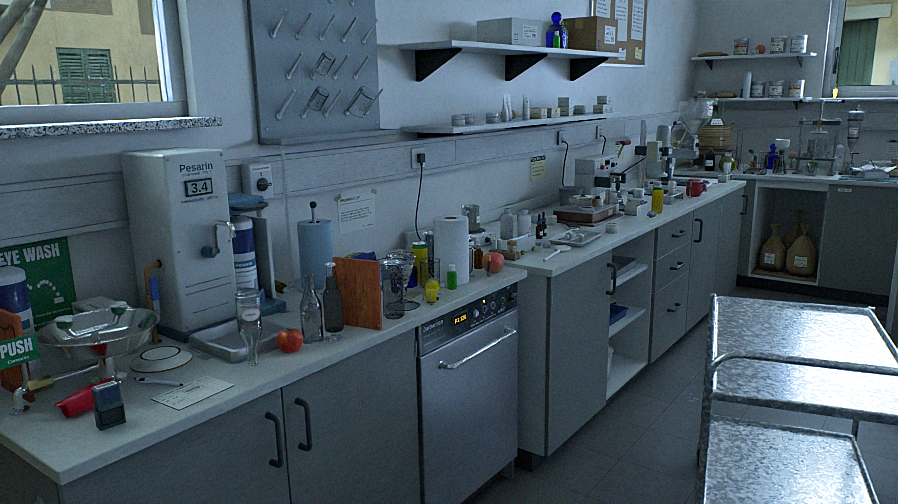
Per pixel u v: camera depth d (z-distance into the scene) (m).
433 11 2.959
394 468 2.095
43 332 1.574
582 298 2.823
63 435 1.369
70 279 1.856
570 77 4.050
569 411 2.862
